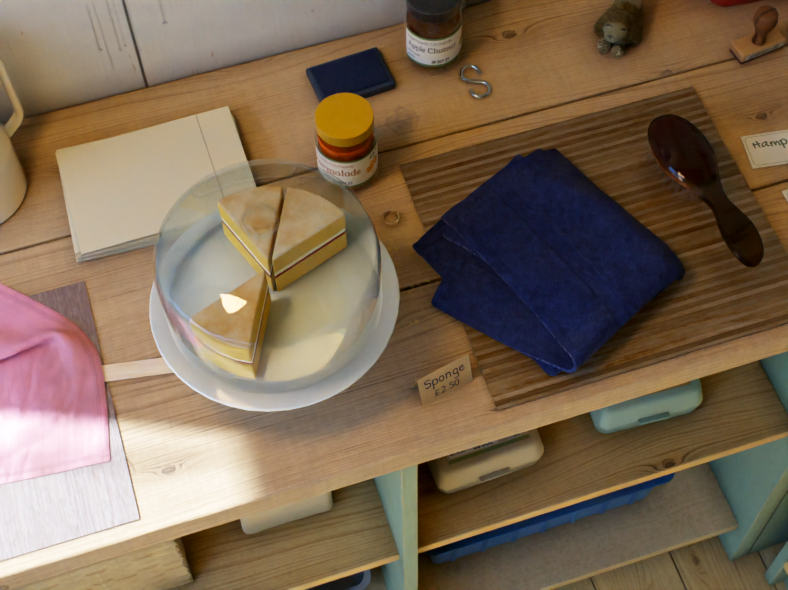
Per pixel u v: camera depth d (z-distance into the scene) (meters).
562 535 2.120
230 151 1.521
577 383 1.383
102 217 1.475
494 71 1.607
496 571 2.090
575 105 1.579
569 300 1.398
